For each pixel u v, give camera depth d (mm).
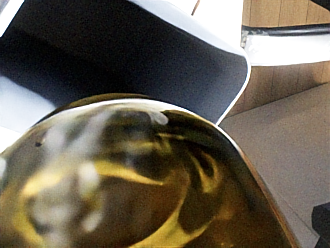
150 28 484
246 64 380
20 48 393
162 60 452
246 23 1552
